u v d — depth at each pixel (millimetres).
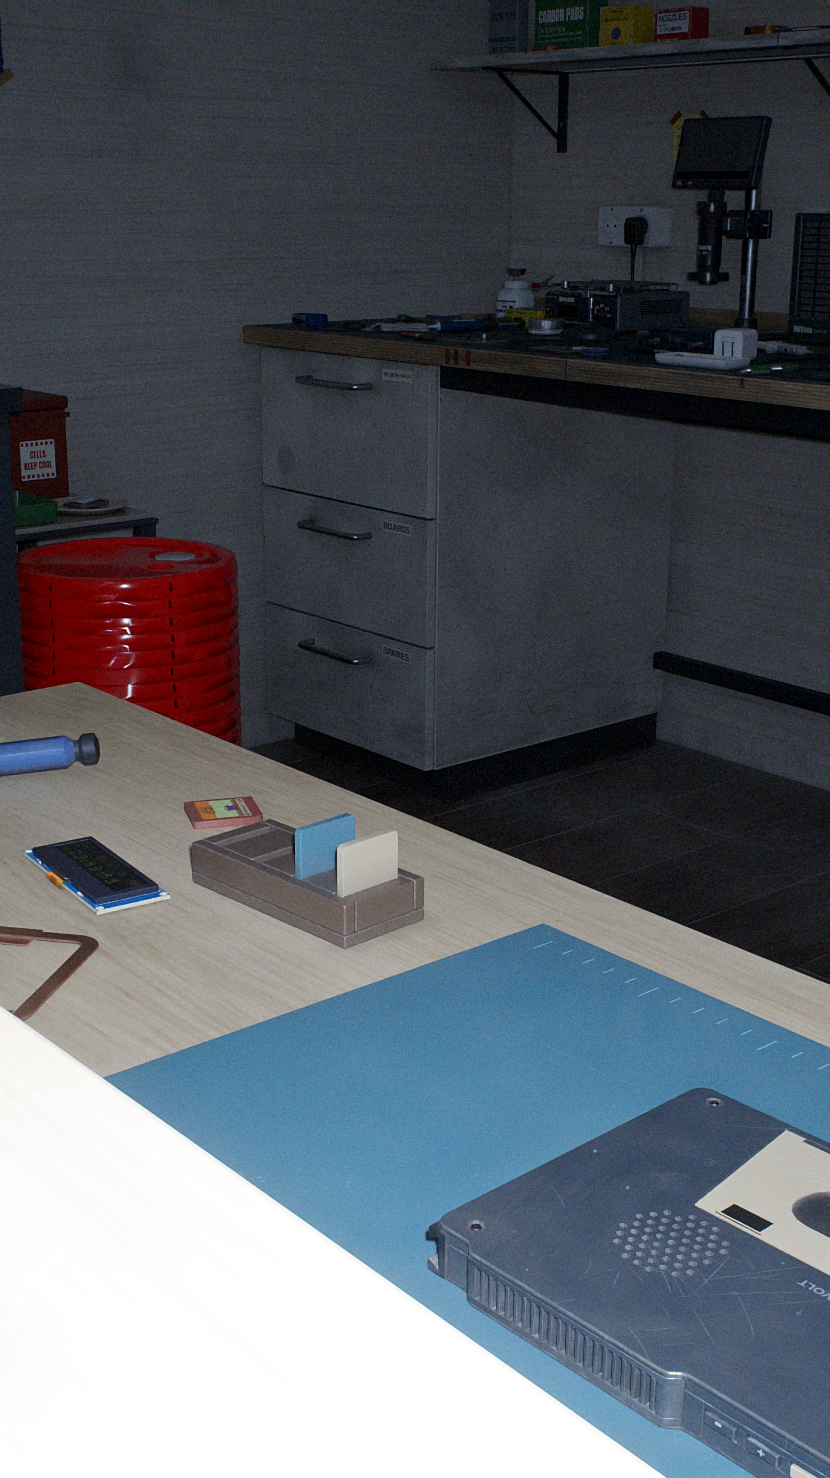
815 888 2686
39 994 579
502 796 3085
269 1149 491
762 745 3222
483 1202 439
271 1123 505
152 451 3074
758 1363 379
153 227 2975
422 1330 124
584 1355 395
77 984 597
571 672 3161
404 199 3304
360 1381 119
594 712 3225
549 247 3417
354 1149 492
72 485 2987
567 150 3335
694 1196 443
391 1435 114
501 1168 483
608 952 621
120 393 3007
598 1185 447
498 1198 441
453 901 669
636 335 2959
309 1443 113
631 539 3184
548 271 3431
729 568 3222
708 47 2764
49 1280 130
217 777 809
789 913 2591
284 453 3122
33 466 2697
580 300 2995
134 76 2890
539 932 637
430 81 3281
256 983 599
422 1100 518
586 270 3355
